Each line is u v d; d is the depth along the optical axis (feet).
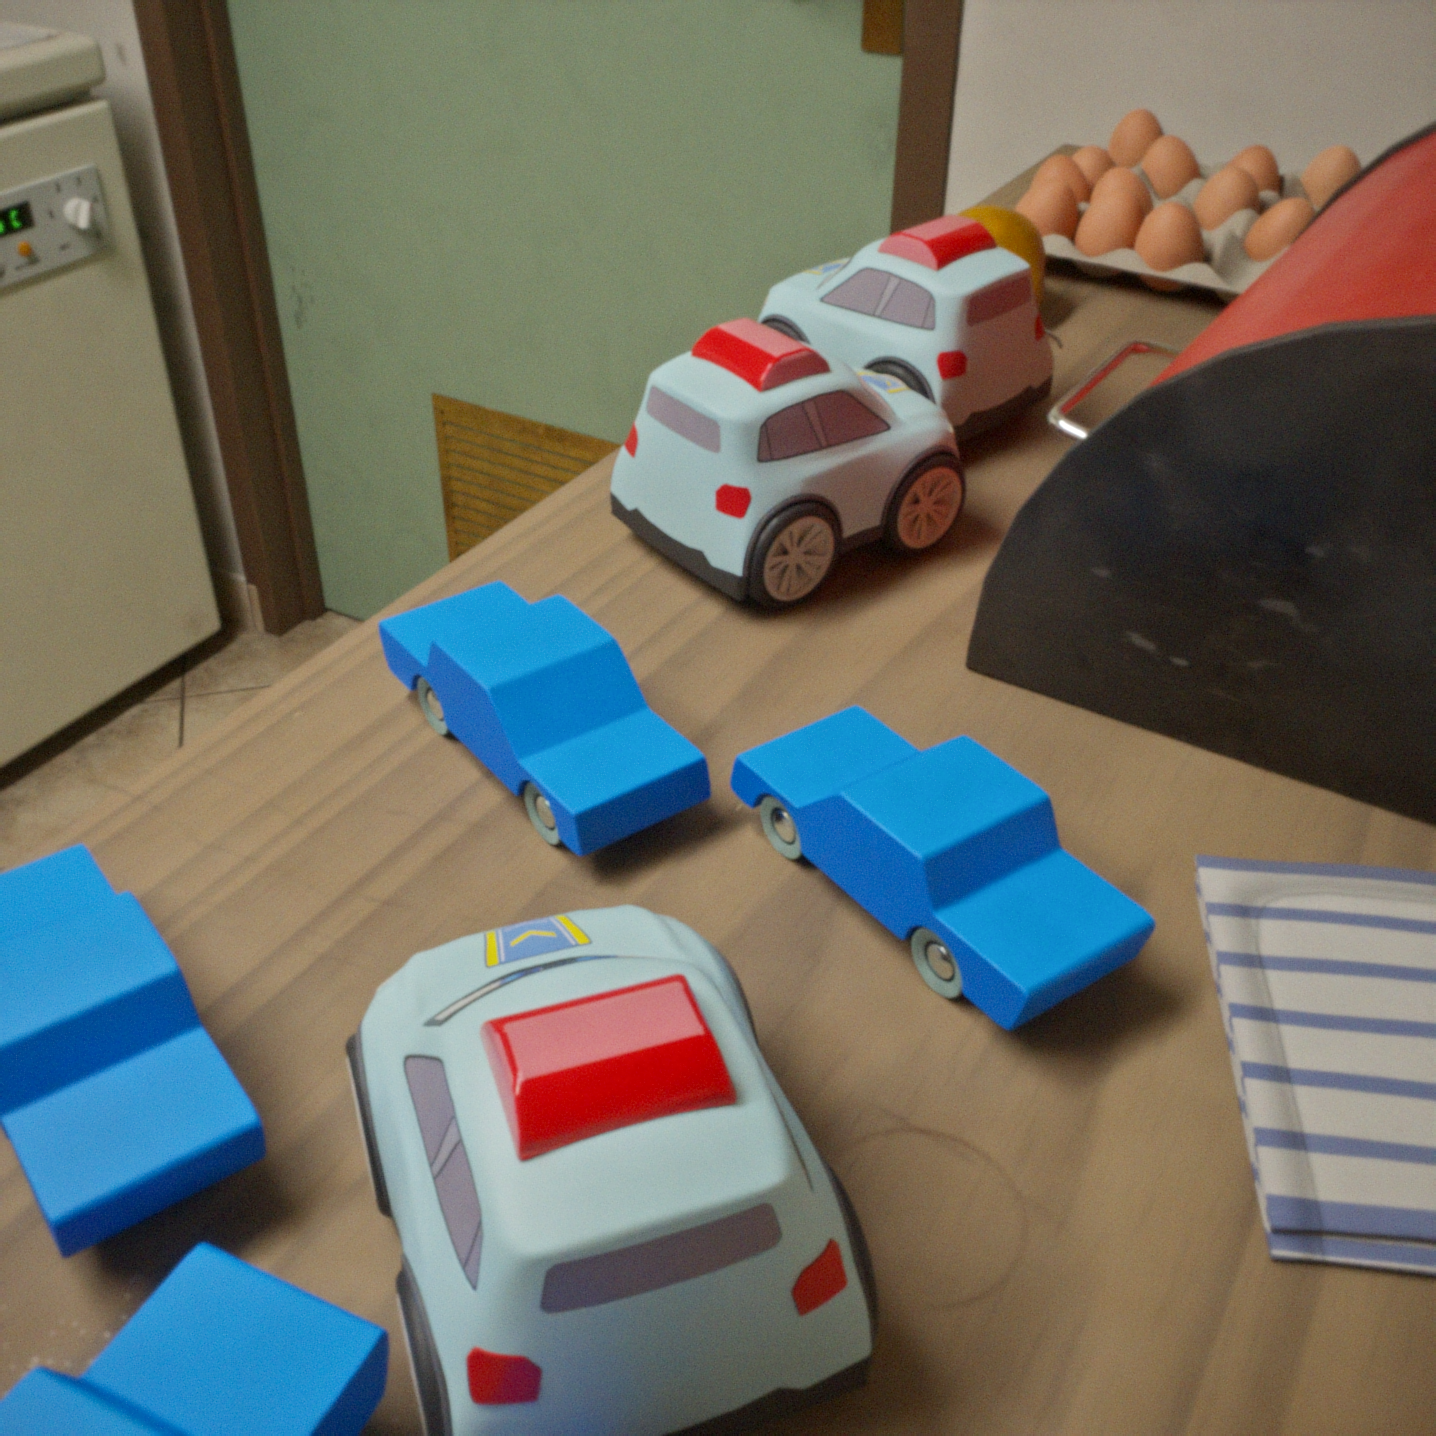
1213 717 1.935
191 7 6.037
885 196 5.117
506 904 1.727
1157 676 1.950
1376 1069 1.503
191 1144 1.325
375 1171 1.302
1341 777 1.880
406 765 1.931
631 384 6.060
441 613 2.020
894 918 1.627
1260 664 1.864
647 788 1.754
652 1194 1.060
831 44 4.949
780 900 1.736
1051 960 1.512
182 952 1.662
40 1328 1.301
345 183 6.292
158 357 6.578
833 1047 1.560
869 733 1.830
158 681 7.280
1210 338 1.952
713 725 2.005
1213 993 1.625
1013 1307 1.324
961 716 2.025
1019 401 2.670
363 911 1.716
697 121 5.333
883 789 1.638
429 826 1.836
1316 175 3.515
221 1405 1.134
